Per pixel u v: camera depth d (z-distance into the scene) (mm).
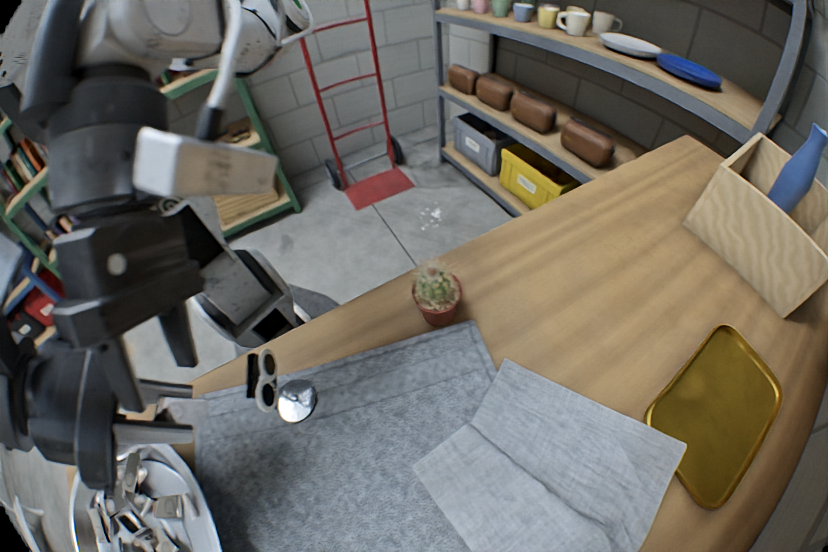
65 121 94
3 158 699
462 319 372
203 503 210
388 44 1715
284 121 1736
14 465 651
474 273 414
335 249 1557
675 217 455
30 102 67
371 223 1658
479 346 344
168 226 176
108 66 107
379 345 358
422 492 256
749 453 221
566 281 394
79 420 116
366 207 1747
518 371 325
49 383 113
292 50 1467
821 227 323
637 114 1056
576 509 233
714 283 368
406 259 1479
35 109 74
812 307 310
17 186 731
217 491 254
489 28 1031
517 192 1498
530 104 1121
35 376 104
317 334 373
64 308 106
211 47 167
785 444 211
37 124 178
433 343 351
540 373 322
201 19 147
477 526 232
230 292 577
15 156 650
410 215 1674
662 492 225
